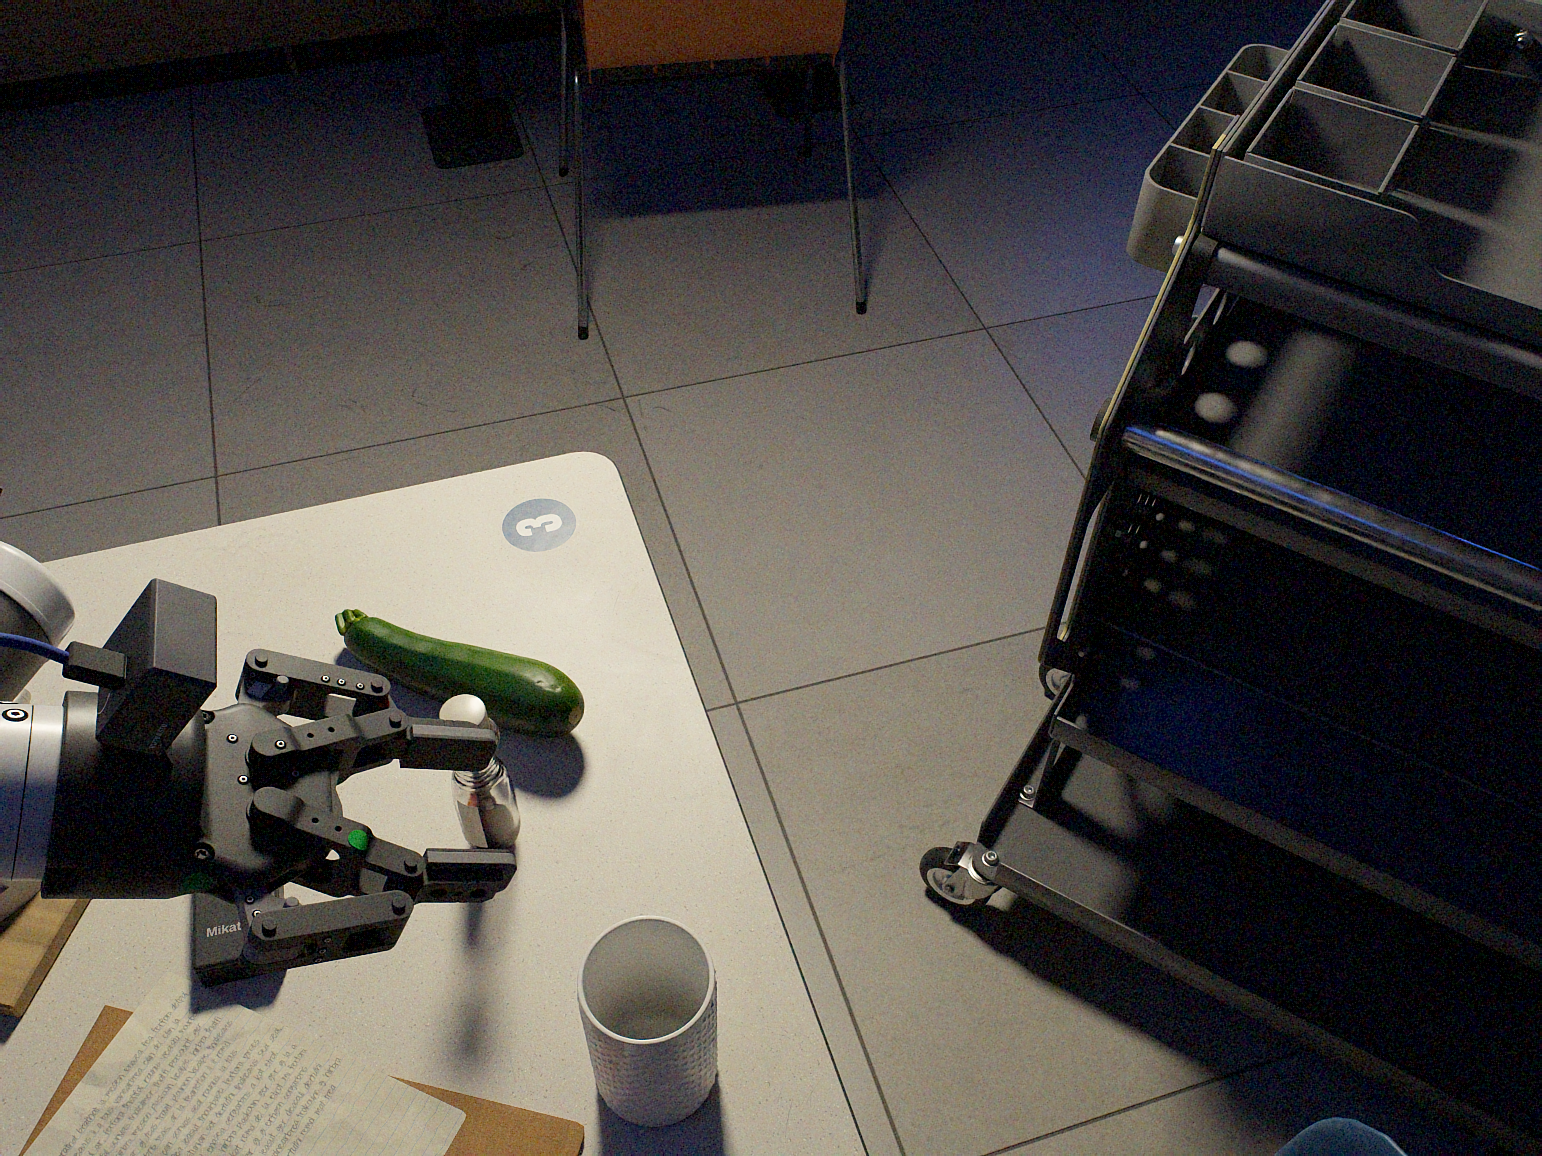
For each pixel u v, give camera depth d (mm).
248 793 515
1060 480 2164
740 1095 771
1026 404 2284
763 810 1753
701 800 900
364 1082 767
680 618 1963
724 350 2363
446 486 1089
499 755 920
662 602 1013
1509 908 1280
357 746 554
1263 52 1140
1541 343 864
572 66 2158
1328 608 1323
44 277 2470
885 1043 1552
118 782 470
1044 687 1865
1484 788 1135
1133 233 1033
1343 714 1239
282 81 2942
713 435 2219
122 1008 798
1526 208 965
